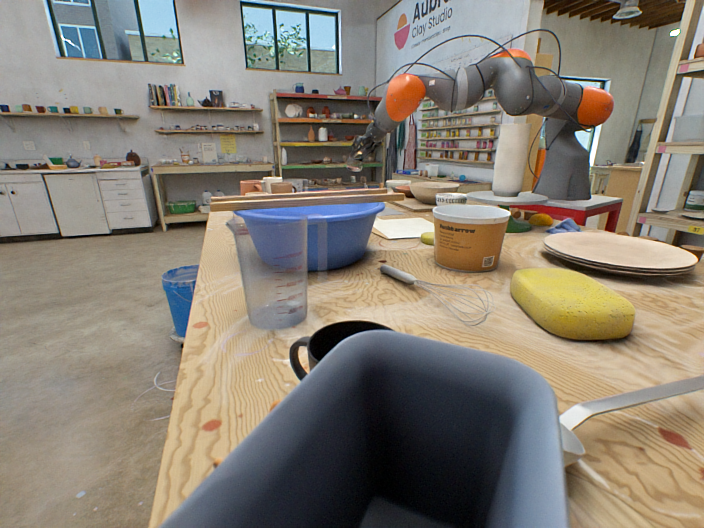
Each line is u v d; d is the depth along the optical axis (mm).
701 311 596
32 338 2266
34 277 3301
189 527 130
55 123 4649
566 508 132
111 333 2322
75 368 1962
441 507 257
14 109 4471
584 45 6971
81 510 1202
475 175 3772
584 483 296
